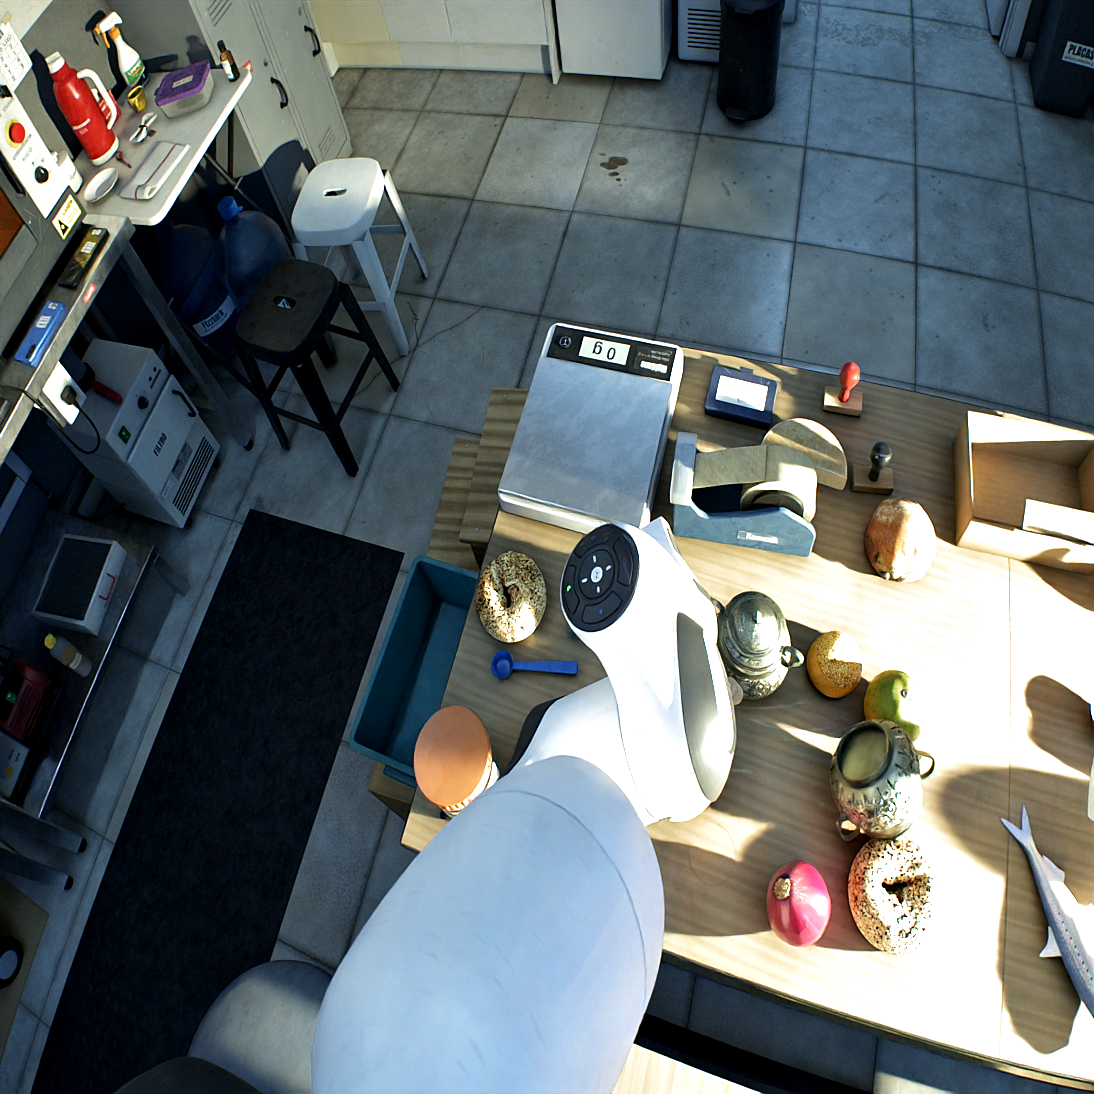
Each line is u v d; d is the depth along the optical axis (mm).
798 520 938
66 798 2002
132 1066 1663
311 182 2281
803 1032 1513
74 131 1972
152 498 2158
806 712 911
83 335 2209
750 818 869
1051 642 894
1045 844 797
